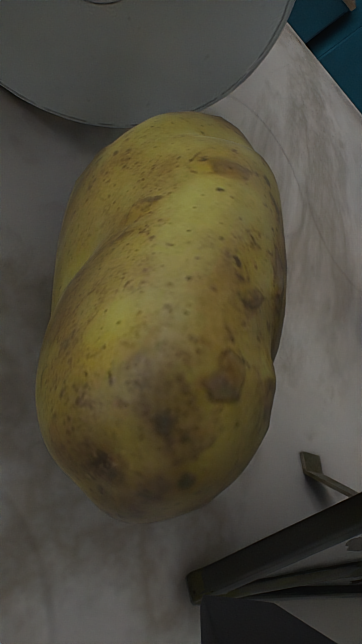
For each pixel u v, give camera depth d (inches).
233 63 5.77
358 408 9.56
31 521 4.72
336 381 9.35
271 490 7.12
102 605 4.91
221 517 6.32
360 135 15.24
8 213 5.71
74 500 5.08
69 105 6.32
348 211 12.55
